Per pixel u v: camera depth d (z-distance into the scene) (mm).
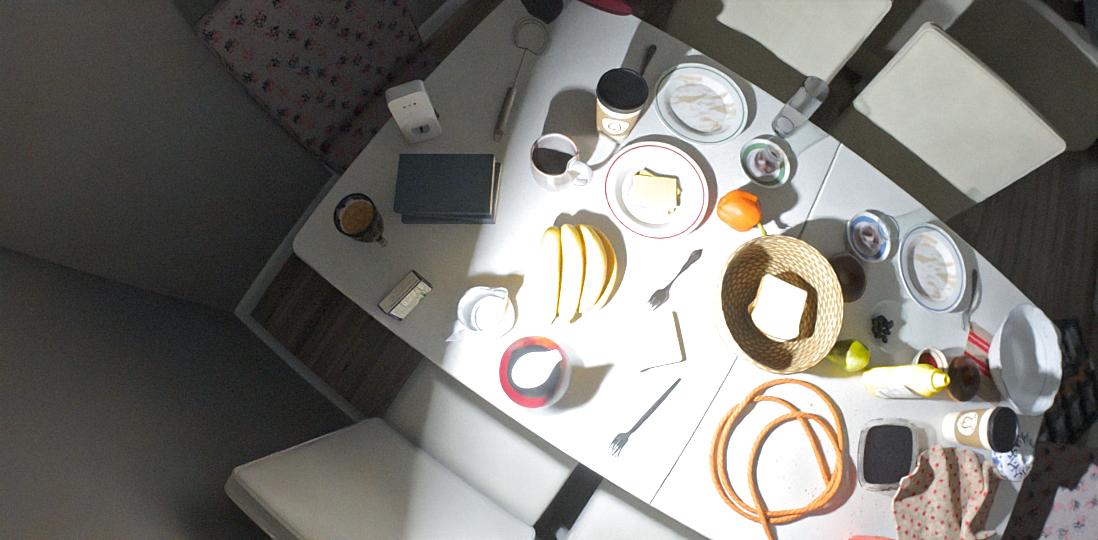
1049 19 979
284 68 922
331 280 807
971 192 1035
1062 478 847
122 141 758
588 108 917
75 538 319
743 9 1045
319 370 1486
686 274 847
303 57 950
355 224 765
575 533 1015
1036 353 816
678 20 1197
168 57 760
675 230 845
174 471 557
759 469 769
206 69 870
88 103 640
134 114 755
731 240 867
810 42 1008
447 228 842
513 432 1041
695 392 797
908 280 852
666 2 1941
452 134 888
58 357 523
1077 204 1879
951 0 1188
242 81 853
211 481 610
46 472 351
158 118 819
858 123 1115
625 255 849
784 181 888
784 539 740
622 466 761
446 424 1036
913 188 1157
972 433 707
